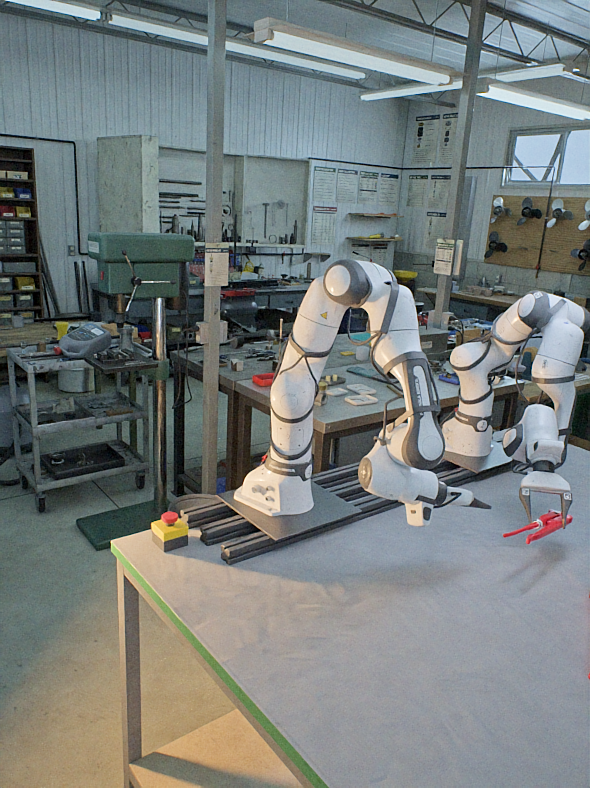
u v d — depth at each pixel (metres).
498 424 3.429
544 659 1.250
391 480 1.402
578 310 1.812
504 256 7.315
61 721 2.168
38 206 5.796
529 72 5.229
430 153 7.987
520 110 6.940
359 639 1.277
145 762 1.761
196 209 6.716
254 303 6.257
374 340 1.438
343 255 8.174
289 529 1.601
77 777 1.964
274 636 1.272
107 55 5.815
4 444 4.215
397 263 8.690
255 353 3.635
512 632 1.326
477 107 7.369
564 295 6.484
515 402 3.463
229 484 3.317
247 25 5.712
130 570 1.505
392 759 1.002
